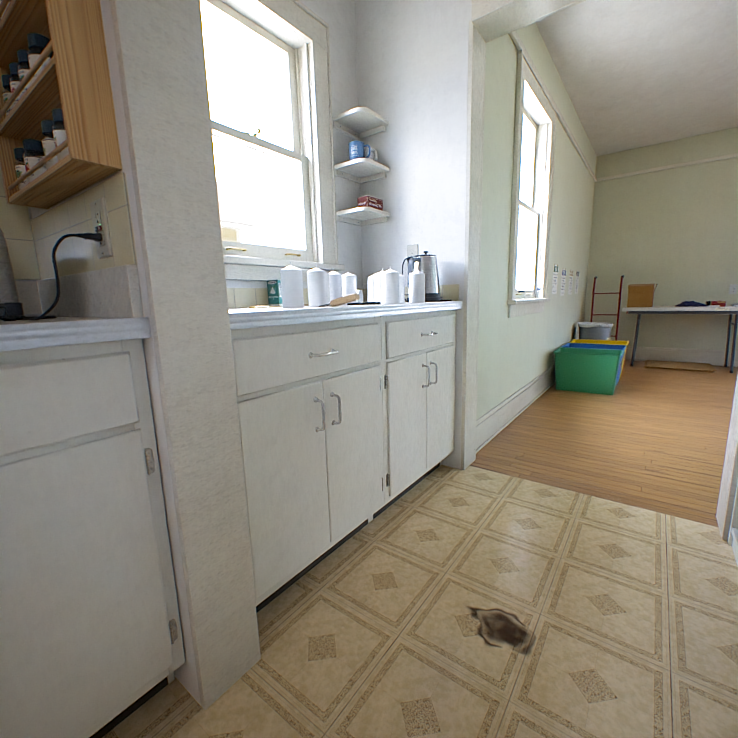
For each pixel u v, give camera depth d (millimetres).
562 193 3699
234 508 909
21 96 822
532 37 2565
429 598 1206
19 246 1049
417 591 1236
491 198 2222
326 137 1920
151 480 807
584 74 3220
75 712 720
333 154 1956
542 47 2765
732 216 4484
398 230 2089
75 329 649
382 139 2058
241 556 937
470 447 2132
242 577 945
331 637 1077
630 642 1036
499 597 1202
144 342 772
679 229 4783
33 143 842
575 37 2750
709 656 990
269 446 1039
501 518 1627
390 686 936
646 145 4830
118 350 736
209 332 819
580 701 890
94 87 665
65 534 682
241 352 943
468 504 1743
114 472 737
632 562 1341
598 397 3455
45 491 654
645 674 948
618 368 3583
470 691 919
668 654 999
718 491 1795
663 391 3598
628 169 4988
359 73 2077
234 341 925
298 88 1875
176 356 766
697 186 4622
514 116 2415
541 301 3153
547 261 3352
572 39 2771
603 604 1164
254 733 843
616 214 5140
